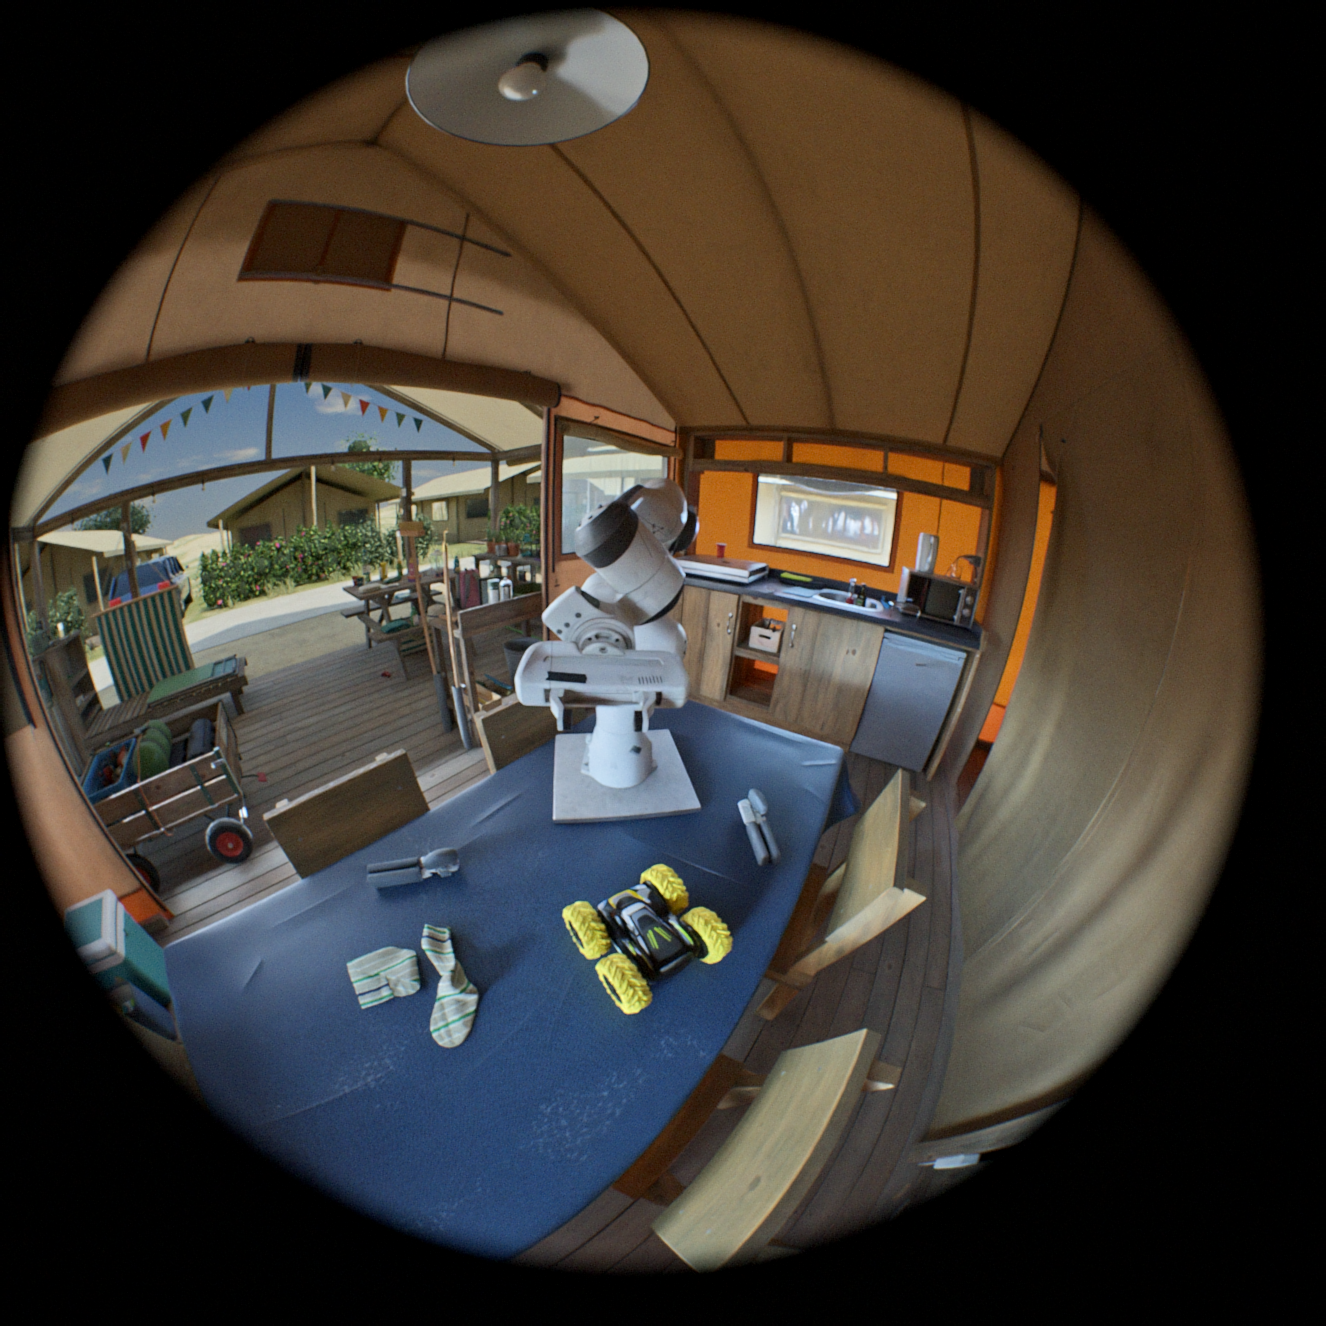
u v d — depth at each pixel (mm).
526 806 770
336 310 766
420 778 1810
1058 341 525
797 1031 689
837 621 1984
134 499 1071
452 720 2337
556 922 509
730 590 2341
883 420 1866
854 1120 321
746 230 916
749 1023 750
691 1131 272
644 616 554
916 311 954
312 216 419
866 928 509
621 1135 178
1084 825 451
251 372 579
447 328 1184
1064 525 833
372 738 2077
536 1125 182
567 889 577
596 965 439
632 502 562
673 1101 227
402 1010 301
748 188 690
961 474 1753
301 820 526
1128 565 425
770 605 2238
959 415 1438
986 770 1175
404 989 334
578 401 1961
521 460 4249
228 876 830
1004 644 1448
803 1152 101
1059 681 826
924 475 1928
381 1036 248
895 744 1934
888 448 1818
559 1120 194
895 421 1814
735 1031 728
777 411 2260
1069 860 453
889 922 477
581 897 563
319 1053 174
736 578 2372
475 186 748
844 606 2006
